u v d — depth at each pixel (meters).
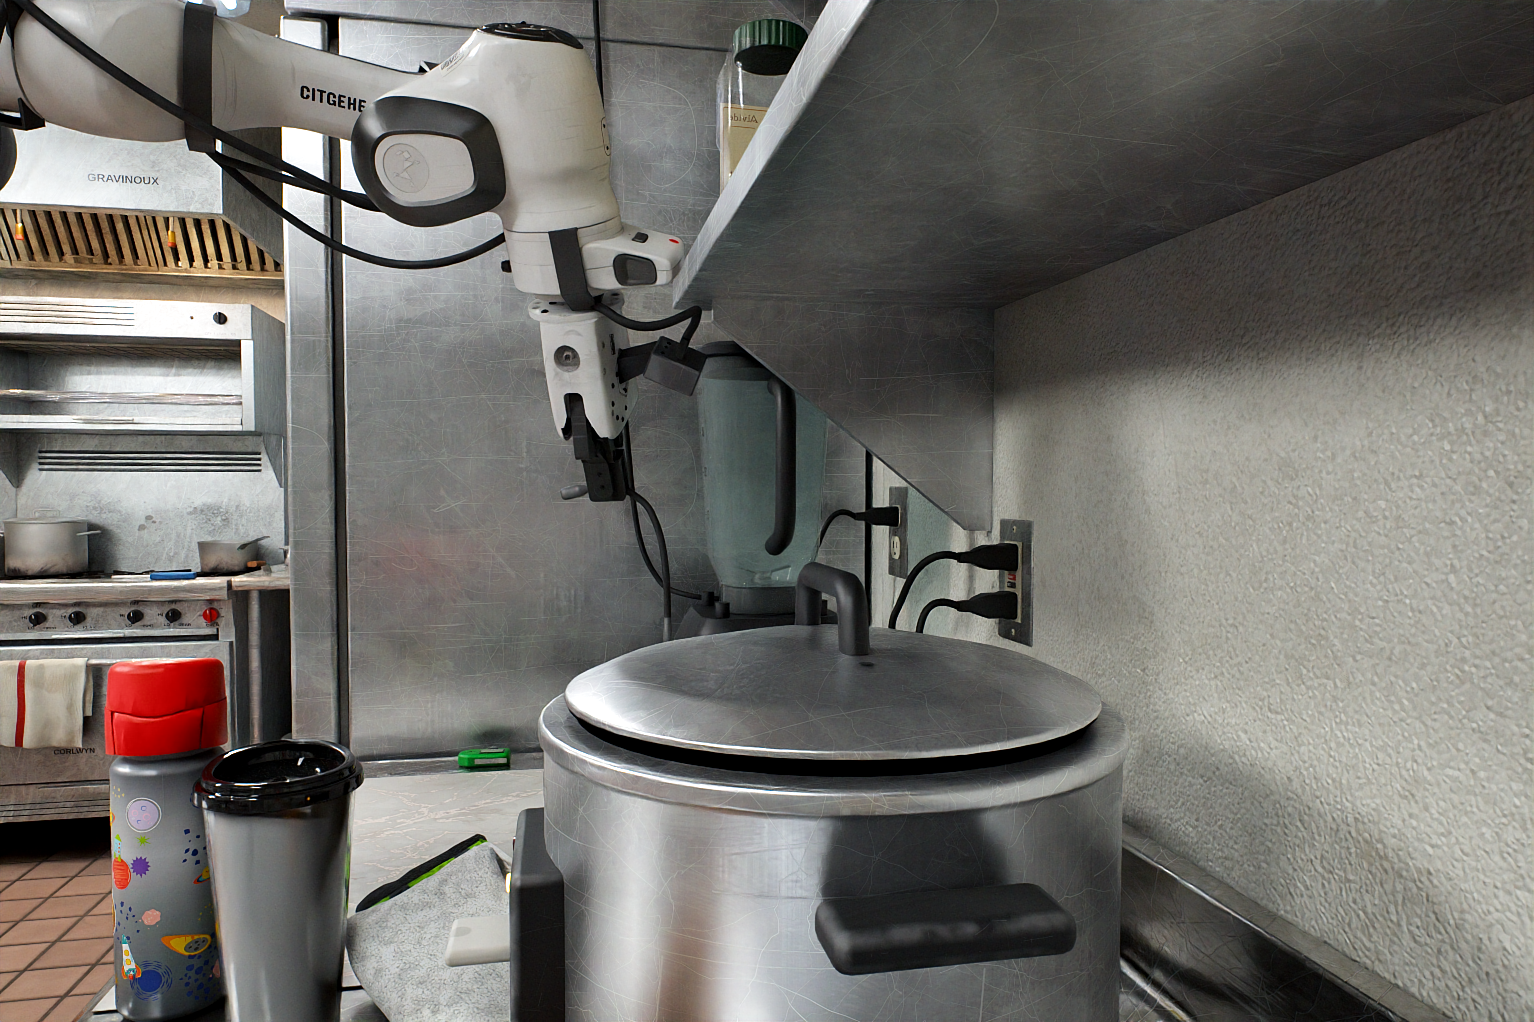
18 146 2.696
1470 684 0.463
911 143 0.496
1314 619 0.559
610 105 1.256
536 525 1.258
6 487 3.730
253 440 3.797
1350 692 0.534
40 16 0.643
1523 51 0.389
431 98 0.678
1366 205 0.521
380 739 1.229
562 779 0.482
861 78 0.417
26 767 3.094
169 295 3.818
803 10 0.917
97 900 2.897
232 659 3.228
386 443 1.217
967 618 1.037
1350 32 0.373
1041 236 0.681
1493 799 0.452
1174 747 0.687
